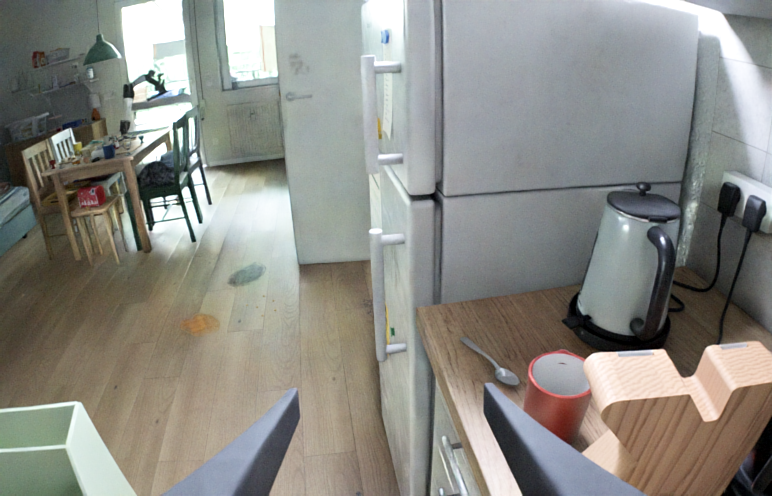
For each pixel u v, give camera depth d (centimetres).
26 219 347.3
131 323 230.4
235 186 444.5
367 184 269.1
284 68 235.3
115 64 446.3
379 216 112.1
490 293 84.8
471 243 79.4
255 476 11.5
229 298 254.3
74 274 283.6
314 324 230.7
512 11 63.2
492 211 77.4
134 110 473.4
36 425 90.2
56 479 89.5
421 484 107.6
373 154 72.6
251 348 212.9
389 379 128.3
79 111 458.4
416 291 81.6
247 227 347.6
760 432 31.3
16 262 303.9
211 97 489.0
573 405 45.0
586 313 67.5
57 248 326.2
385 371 136.8
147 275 280.8
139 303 249.4
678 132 77.2
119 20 423.5
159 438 158.2
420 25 62.2
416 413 95.2
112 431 158.5
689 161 83.3
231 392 184.9
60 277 279.6
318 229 278.8
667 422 30.7
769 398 29.3
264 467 12.5
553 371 52.4
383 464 151.5
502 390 59.3
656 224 56.6
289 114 246.8
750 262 68.1
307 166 261.0
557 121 72.3
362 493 140.2
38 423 90.2
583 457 10.9
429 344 70.0
